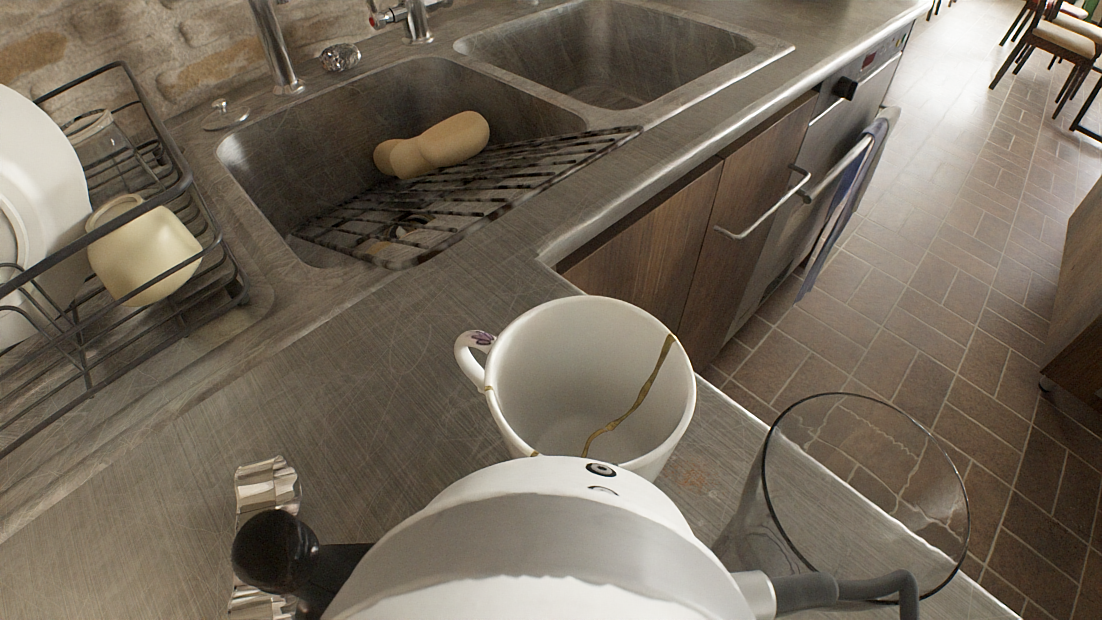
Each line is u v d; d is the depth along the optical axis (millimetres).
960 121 2367
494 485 106
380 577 58
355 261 652
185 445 291
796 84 606
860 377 1338
